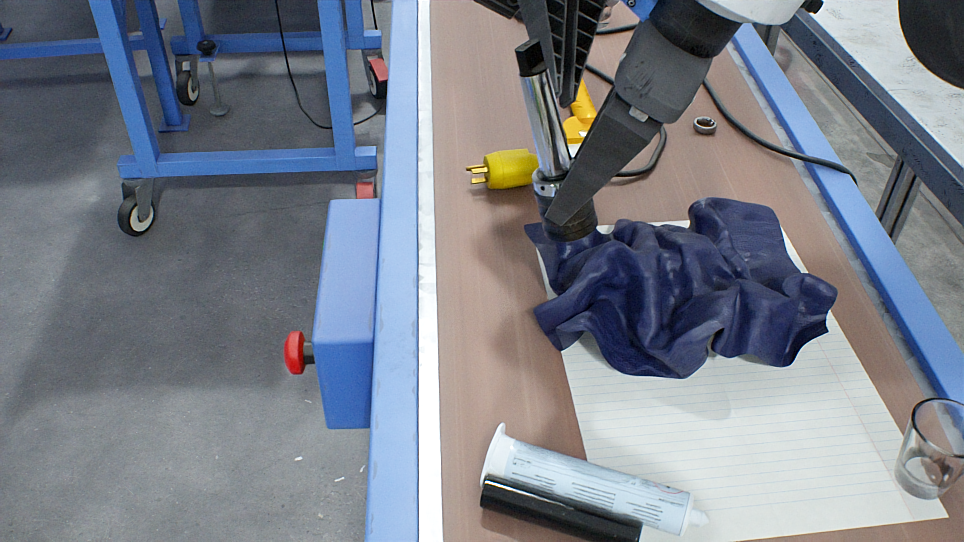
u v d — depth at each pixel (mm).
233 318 1839
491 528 569
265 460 1567
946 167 871
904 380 671
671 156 900
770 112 982
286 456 1574
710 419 640
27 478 1527
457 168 879
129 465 1553
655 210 830
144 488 1517
